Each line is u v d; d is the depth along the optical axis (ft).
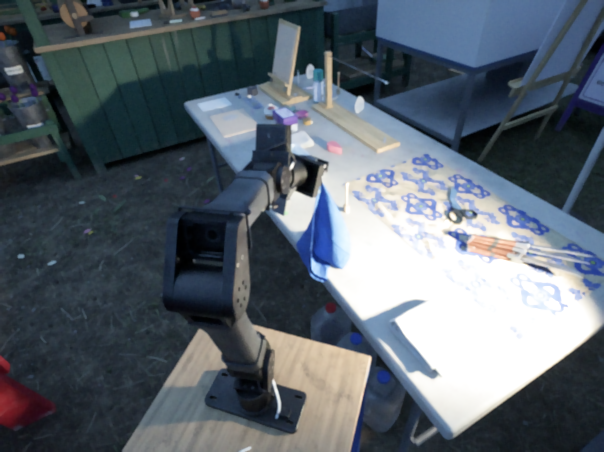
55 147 8.664
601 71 8.963
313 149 4.903
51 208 8.306
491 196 3.974
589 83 9.195
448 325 2.729
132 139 9.256
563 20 6.635
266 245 7.102
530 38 7.593
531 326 2.765
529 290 3.016
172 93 9.121
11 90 8.184
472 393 2.415
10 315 6.102
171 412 2.346
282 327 5.706
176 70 8.880
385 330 2.796
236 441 2.202
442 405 2.366
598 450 3.599
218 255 1.493
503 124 8.124
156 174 9.196
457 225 3.647
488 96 10.053
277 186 2.053
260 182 1.855
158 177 9.088
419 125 9.108
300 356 2.599
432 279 3.150
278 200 2.543
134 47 8.209
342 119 5.424
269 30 9.425
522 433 4.446
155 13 9.377
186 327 5.780
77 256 7.095
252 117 5.730
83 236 7.531
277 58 6.211
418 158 4.616
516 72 10.259
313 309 5.935
